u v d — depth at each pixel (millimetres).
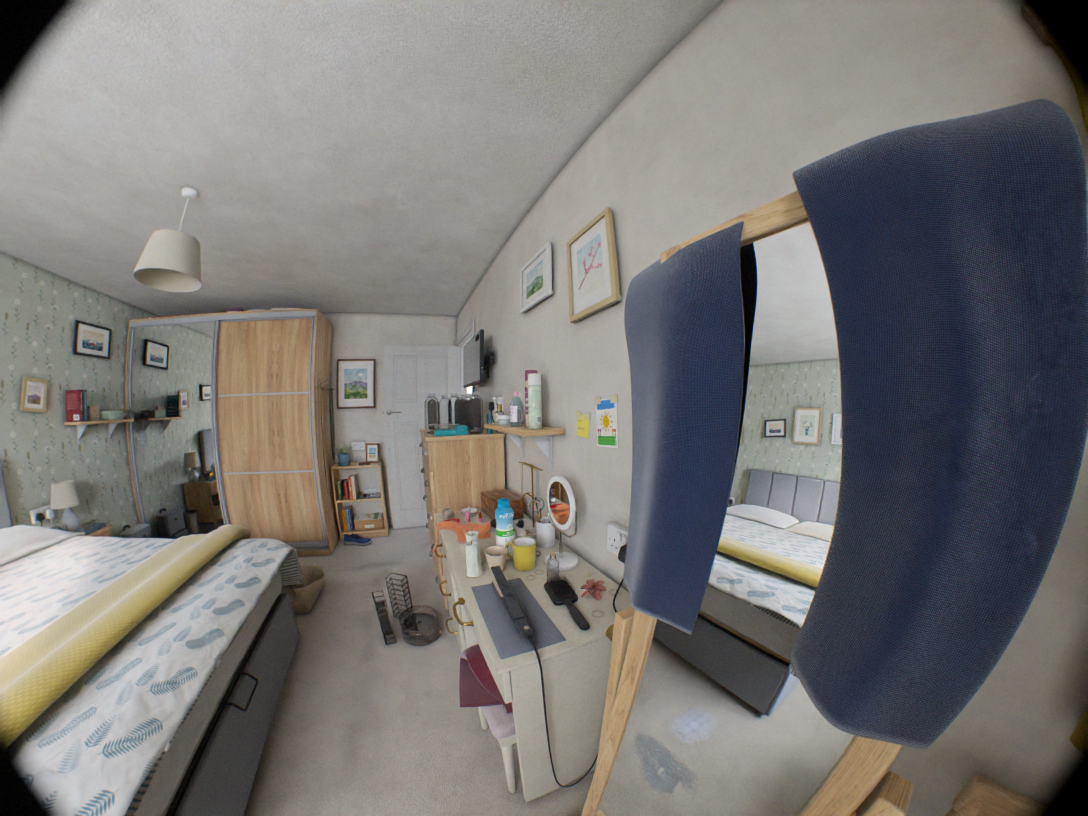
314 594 1520
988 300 80
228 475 1842
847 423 196
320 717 756
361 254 1652
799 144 320
